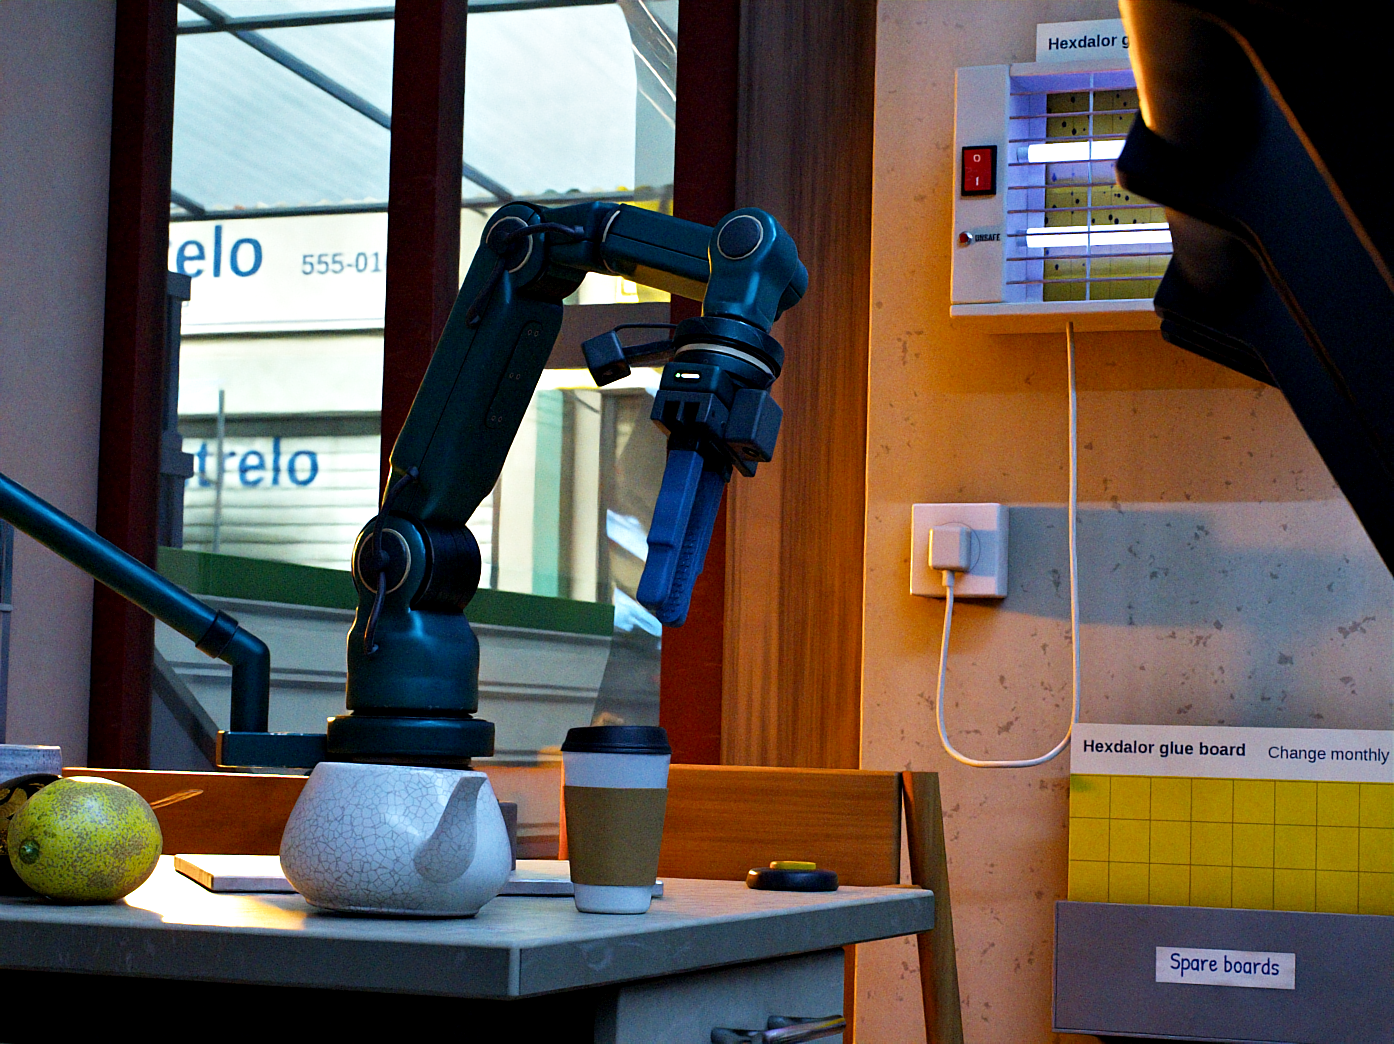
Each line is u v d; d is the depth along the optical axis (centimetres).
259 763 203.2
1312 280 97.4
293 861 165.5
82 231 329.3
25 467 319.3
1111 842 263.8
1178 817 261.7
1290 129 97.9
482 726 202.4
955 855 276.0
